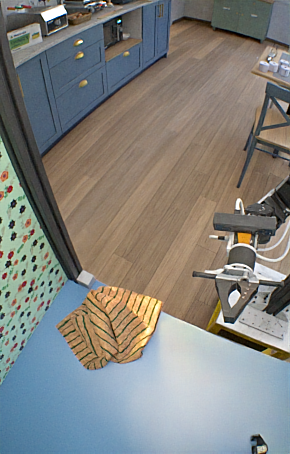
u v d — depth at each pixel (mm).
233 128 2460
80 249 1771
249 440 608
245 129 2461
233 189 2055
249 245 565
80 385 702
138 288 1638
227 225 556
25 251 619
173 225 1876
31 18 1557
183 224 1882
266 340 1015
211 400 682
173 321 813
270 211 630
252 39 3965
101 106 2617
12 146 442
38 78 1702
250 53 3557
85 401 677
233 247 576
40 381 700
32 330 773
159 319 817
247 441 607
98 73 2250
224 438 617
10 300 623
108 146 2287
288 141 1701
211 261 1737
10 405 649
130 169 2145
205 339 783
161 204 1968
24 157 448
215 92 2808
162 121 2482
